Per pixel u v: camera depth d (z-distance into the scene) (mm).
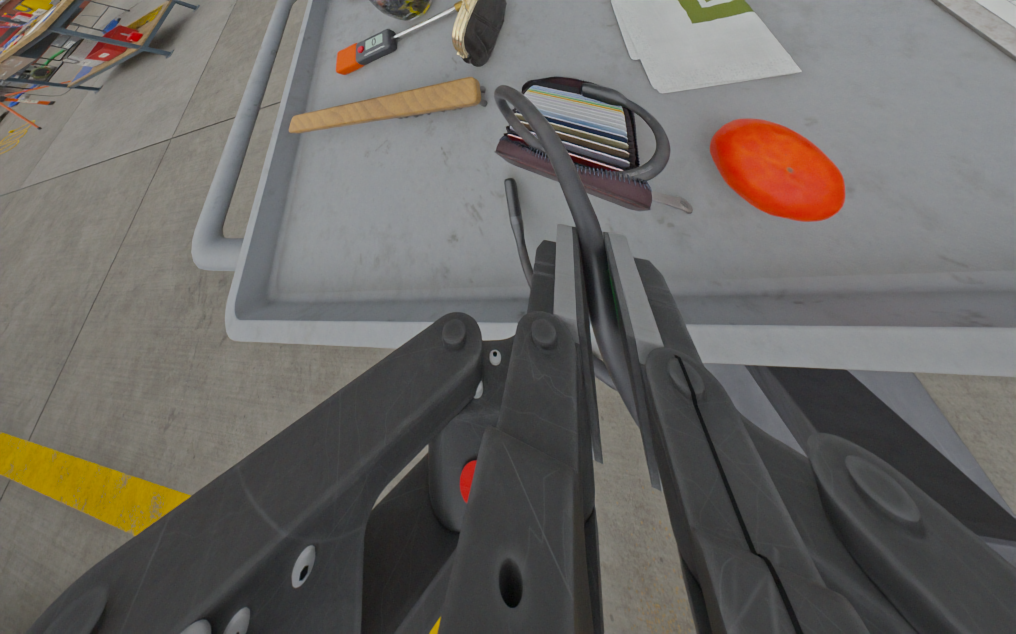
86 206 2053
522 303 198
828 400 330
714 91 218
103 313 1426
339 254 285
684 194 197
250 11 2510
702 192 194
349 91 396
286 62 1840
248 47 2181
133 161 2080
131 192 1879
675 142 213
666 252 187
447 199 265
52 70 4885
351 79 406
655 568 500
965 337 114
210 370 1035
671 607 478
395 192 291
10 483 1169
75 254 1804
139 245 1569
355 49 404
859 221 160
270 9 2348
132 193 1868
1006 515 221
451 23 375
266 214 319
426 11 409
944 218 149
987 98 162
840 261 157
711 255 178
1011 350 110
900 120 172
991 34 171
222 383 992
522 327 53
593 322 73
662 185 204
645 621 481
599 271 74
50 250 1966
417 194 280
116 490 969
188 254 1372
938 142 162
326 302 262
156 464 954
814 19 213
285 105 386
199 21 2966
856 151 173
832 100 188
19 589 947
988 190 148
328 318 229
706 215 187
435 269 241
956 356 113
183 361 1100
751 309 150
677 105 224
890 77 182
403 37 402
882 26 195
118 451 1035
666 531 512
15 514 1090
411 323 199
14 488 1149
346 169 332
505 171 255
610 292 74
